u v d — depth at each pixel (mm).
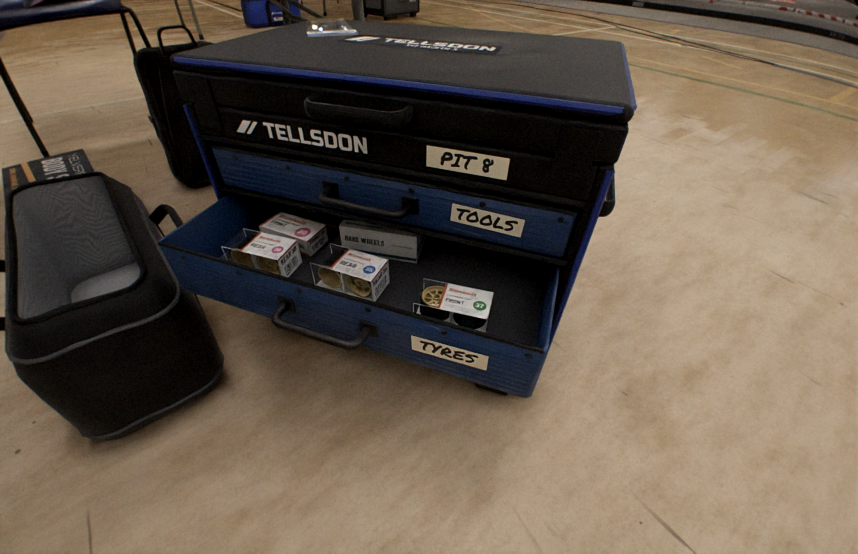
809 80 2428
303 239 573
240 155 514
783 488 559
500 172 401
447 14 4366
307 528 516
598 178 371
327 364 719
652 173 1344
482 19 4106
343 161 460
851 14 7043
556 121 352
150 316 522
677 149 1510
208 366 631
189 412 640
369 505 539
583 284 897
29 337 451
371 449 599
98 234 830
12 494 536
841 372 717
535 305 519
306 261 583
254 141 491
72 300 817
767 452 601
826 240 1050
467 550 500
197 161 1150
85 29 3513
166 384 583
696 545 505
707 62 2726
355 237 576
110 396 532
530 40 544
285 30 583
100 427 554
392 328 419
